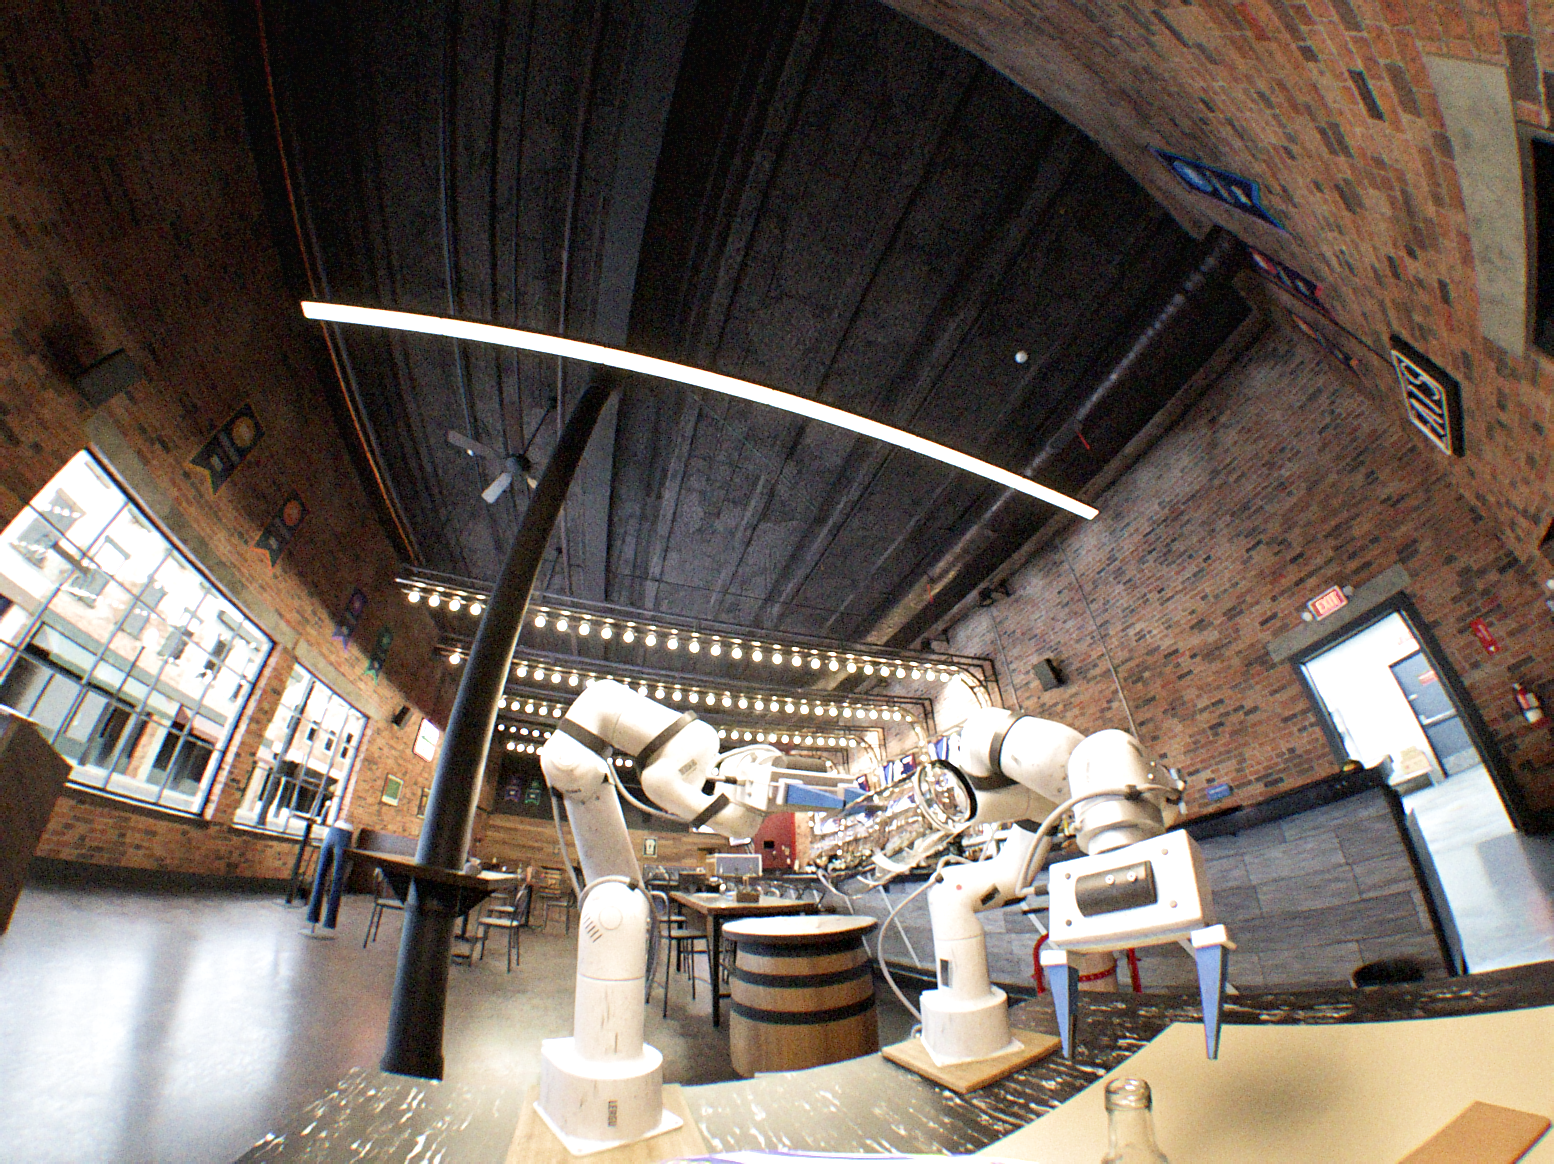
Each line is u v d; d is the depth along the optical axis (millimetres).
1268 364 3355
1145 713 4458
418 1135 207
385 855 1411
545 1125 269
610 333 3662
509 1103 303
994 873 593
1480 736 1365
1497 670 1334
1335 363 2477
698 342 4217
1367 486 2431
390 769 6804
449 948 1370
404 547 6406
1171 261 3180
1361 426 2467
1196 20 699
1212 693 3722
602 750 536
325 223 2568
